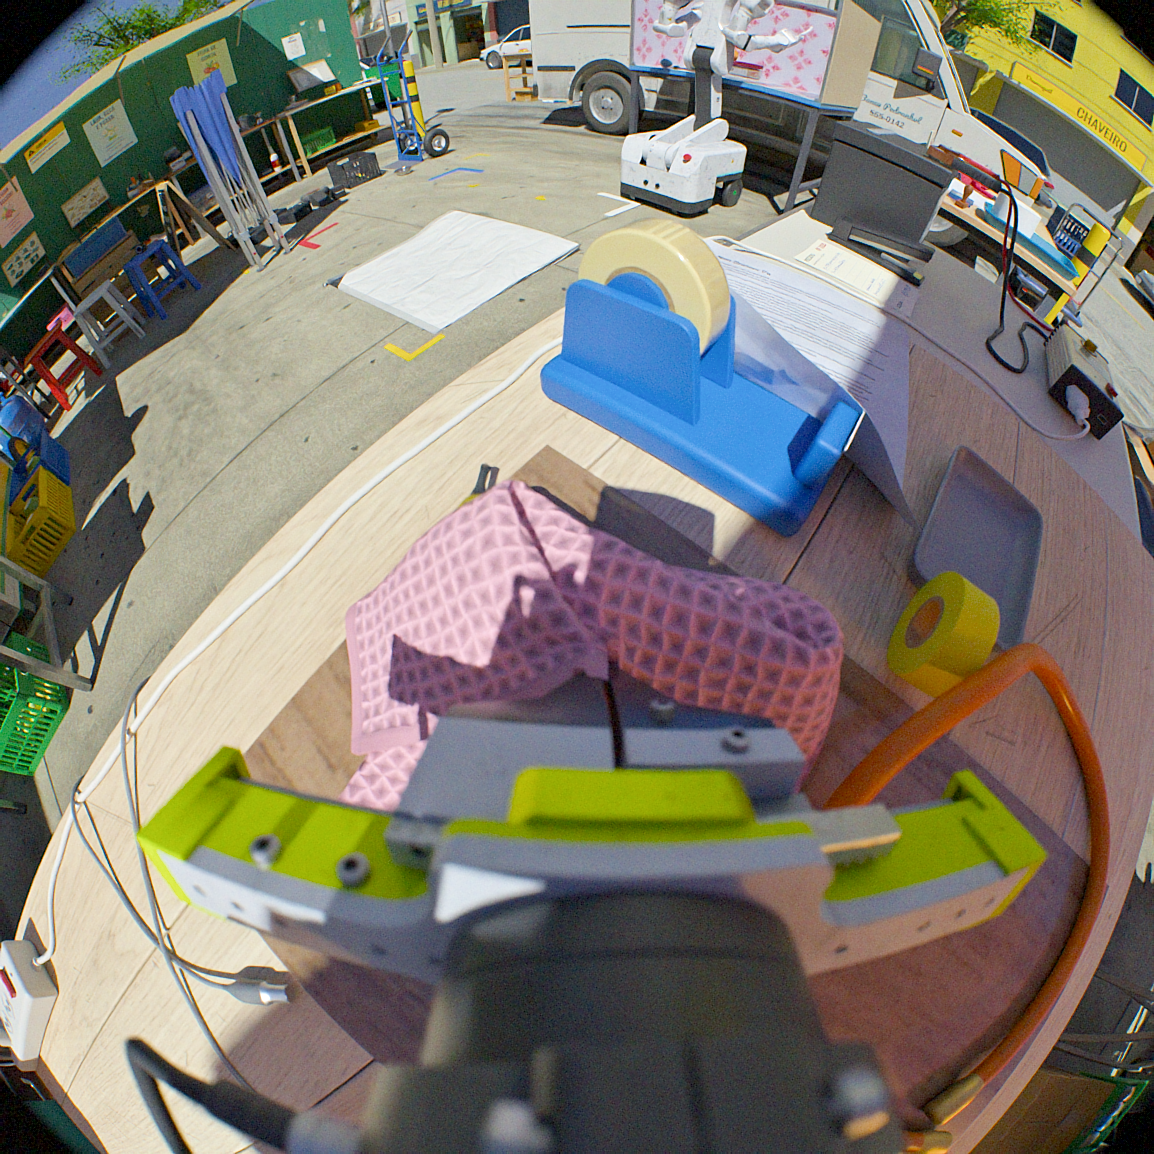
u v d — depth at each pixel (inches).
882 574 8.16
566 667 5.57
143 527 44.12
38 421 53.15
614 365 8.37
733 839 1.98
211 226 69.61
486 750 3.14
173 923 5.15
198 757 6.61
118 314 59.34
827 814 2.62
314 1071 4.20
